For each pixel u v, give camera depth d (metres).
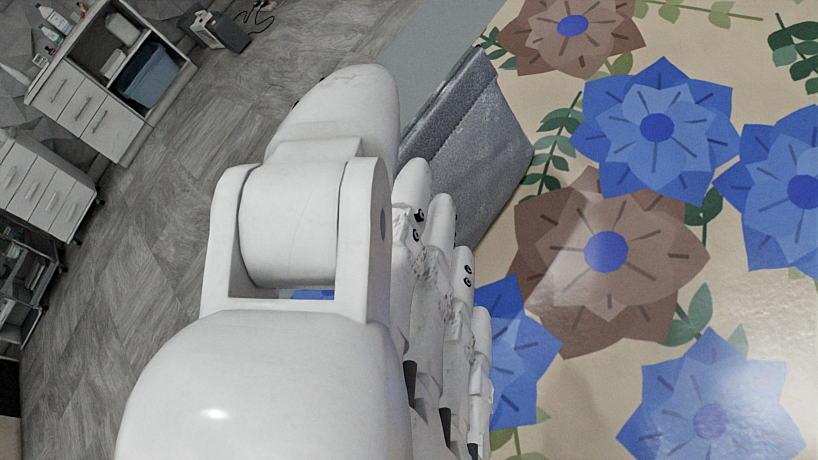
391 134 0.051
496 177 0.235
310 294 0.301
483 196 0.233
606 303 0.210
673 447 0.166
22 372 2.501
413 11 1.878
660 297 0.198
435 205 0.167
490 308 0.238
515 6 0.333
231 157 2.051
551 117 0.272
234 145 2.088
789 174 0.186
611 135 0.247
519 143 0.241
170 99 2.809
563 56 0.288
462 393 0.130
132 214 2.397
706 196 0.205
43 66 2.364
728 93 0.220
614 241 0.221
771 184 0.189
